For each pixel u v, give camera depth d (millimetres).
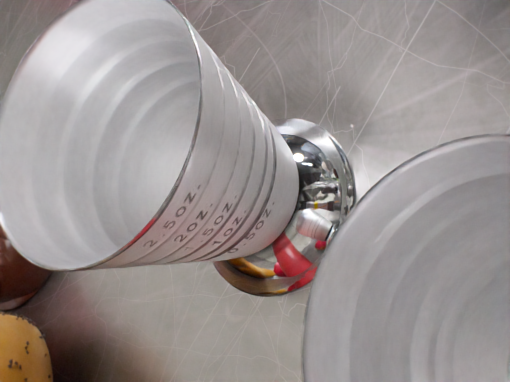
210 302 232
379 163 214
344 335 141
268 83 239
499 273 159
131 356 243
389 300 148
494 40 205
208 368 228
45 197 195
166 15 180
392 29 221
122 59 199
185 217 167
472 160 133
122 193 211
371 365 145
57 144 201
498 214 145
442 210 143
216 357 227
